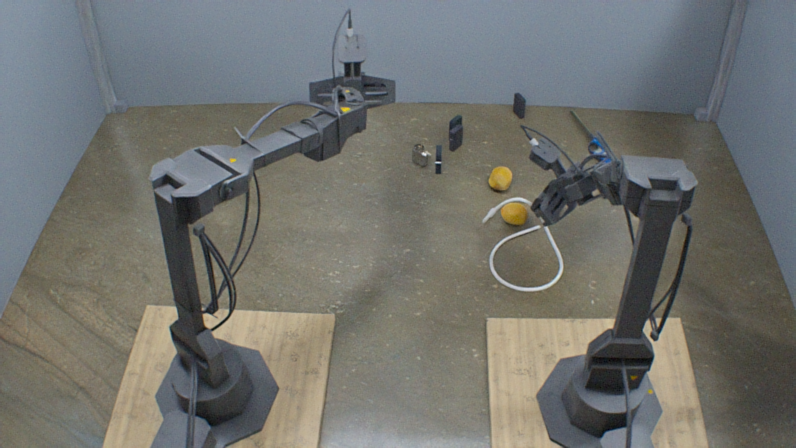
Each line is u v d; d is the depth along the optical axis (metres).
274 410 1.080
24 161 1.331
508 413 1.068
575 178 1.179
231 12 1.550
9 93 1.244
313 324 1.206
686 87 1.625
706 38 1.516
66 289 1.291
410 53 1.617
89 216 1.447
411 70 1.651
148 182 1.524
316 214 1.433
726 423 1.041
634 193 0.821
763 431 1.020
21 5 1.242
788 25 1.204
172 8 1.542
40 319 1.234
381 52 1.618
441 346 1.188
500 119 1.661
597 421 0.989
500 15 1.528
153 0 1.525
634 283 0.877
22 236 1.333
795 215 1.224
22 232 1.333
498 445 1.027
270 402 1.081
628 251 1.337
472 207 1.438
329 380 1.142
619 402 0.981
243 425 1.049
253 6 1.538
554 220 1.214
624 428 0.978
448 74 1.654
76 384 1.127
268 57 1.640
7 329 1.213
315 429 1.055
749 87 1.436
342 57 1.092
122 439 1.032
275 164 1.555
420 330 1.214
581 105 1.693
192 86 1.708
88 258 1.354
